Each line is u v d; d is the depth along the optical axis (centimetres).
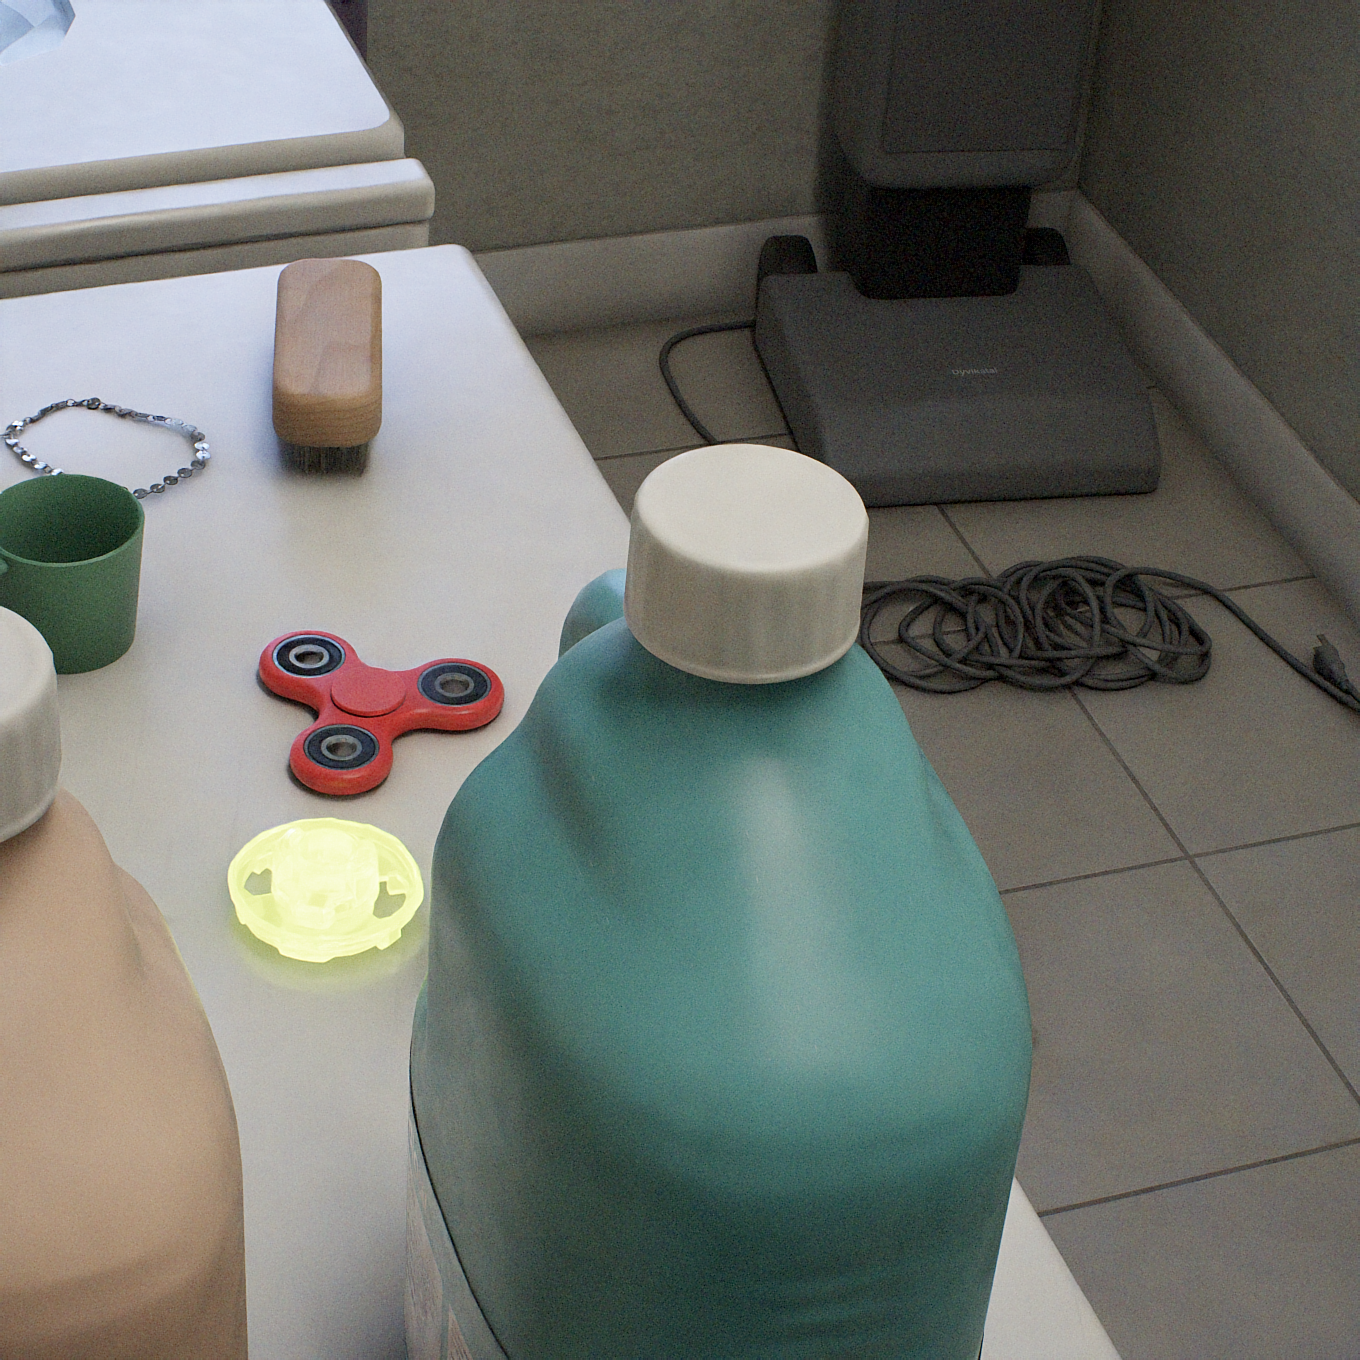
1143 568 268.1
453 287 119.7
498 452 111.1
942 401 278.3
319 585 104.3
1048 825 244.9
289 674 99.0
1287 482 276.0
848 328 285.1
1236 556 275.4
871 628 263.6
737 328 299.6
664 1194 58.8
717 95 289.6
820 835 59.9
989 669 259.1
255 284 119.1
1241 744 254.5
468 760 97.6
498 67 280.7
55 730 56.1
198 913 91.4
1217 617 268.1
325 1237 81.8
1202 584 269.9
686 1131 58.2
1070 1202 213.5
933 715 254.9
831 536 59.3
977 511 278.2
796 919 59.2
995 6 268.7
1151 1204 213.7
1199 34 280.6
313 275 113.0
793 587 58.5
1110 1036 226.7
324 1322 79.5
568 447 111.6
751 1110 58.0
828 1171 58.3
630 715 60.8
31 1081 55.4
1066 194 307.7
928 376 280.7
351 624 102.7
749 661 59.3
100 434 110.5
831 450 275.1
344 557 105.6
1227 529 278.7
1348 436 267.4
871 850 60.1
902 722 62.4
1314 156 265.4
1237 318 282.5
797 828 59.8
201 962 89.7
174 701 99.0
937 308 288.5
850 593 59.7
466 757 97.7
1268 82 270.6
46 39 137.1
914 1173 58.9
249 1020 88.0
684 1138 58.3
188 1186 56.4
